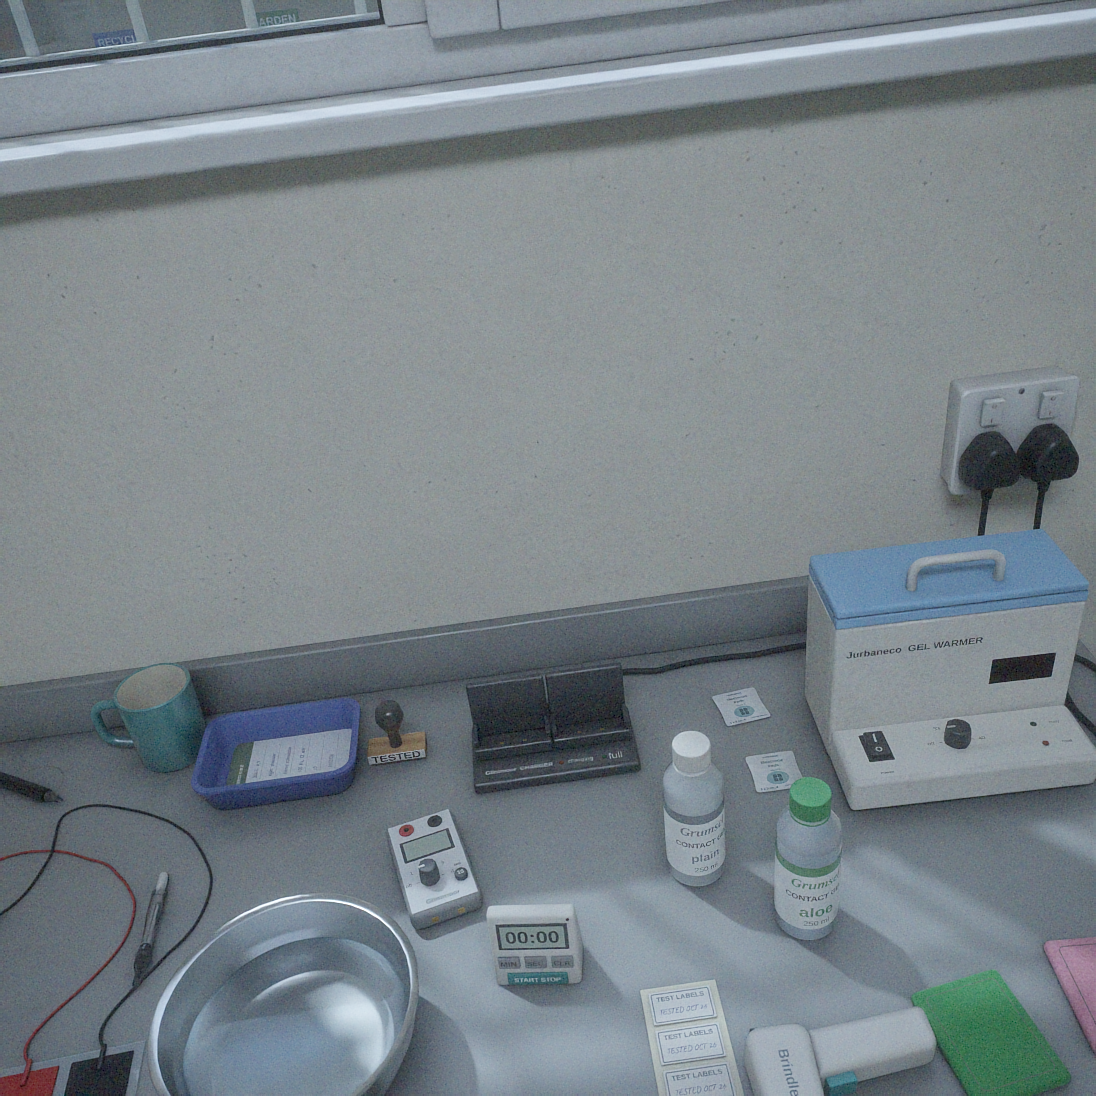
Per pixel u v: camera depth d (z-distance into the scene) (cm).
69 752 117.9
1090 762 95.8
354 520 110.8
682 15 93.5
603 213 95.8
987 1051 77.1
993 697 100.8
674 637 120.5
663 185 95.0
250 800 106.5
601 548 115.4
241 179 91.5
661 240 97.6
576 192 94.6
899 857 93.8
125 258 94.3
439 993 87.2
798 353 104.9
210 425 103.6
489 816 103.1
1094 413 111.6
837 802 99.9
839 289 101.7
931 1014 80.0
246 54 92.1
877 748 98.4
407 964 81.4
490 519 112.1
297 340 99.7
